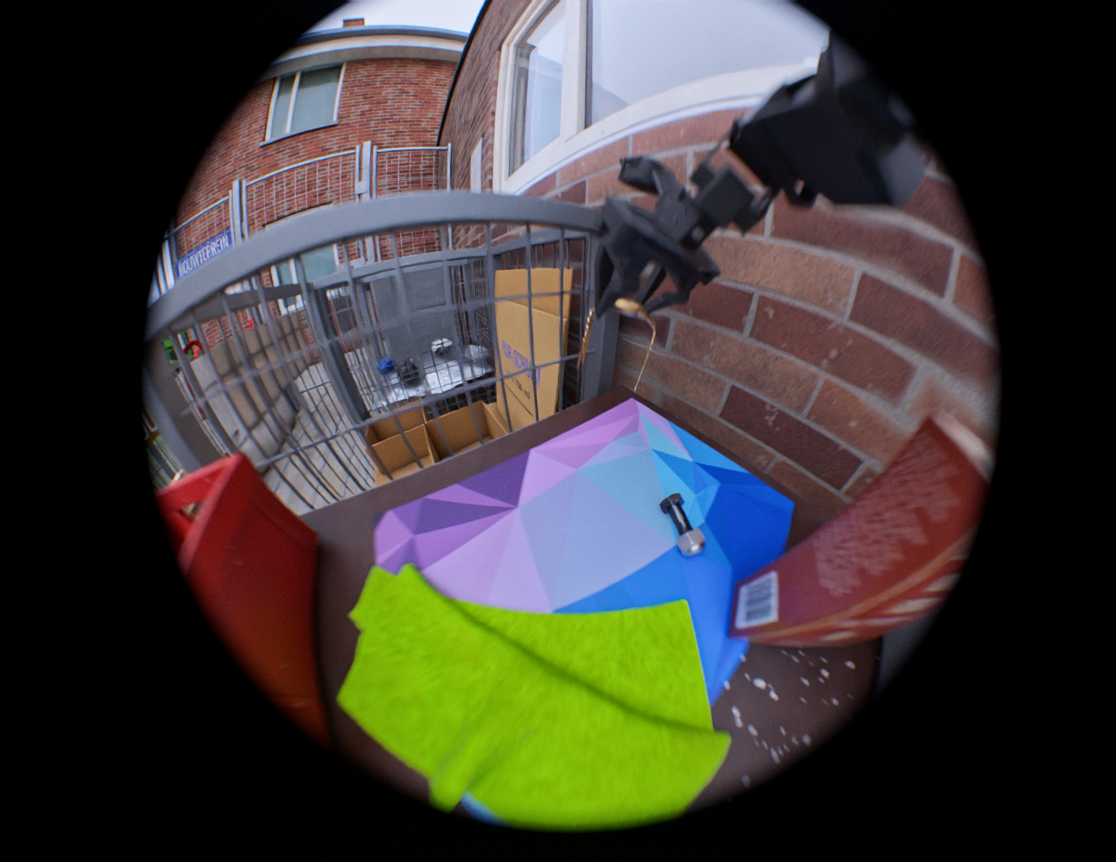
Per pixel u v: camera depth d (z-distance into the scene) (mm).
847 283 98
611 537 154
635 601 108
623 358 409
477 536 148
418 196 123
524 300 526
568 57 192
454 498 176
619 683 58
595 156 285
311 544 80
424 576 109
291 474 576
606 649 79
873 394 94
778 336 182
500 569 127
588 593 115
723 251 204
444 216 147
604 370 380
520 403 624
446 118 1192
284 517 64
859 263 79
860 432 109
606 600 110
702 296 250
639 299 238
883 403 84
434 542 135
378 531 128
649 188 159
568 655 76
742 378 234
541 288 450
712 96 110
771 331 188
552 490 195
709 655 63
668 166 205
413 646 59
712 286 233
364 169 724
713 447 242
